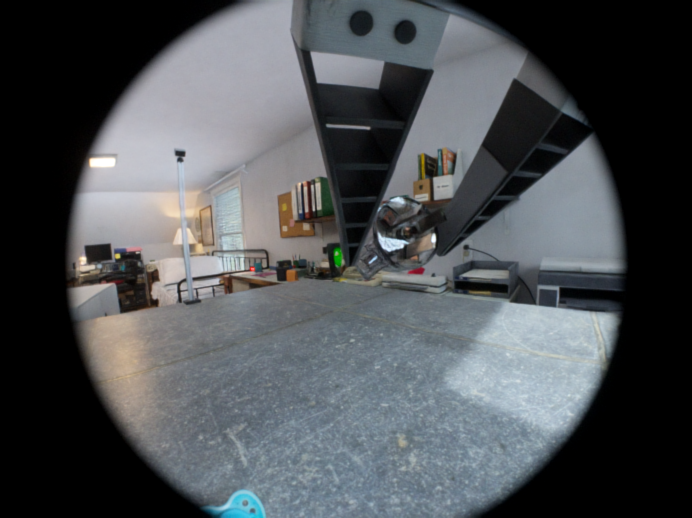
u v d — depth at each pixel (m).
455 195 0.113
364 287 1.107
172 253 5.409
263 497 0.191
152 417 0.289
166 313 0.814
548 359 0.386
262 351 0.504
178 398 0.338
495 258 1.341
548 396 0.292
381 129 0.072
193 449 0.243
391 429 0.275
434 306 0.759
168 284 3.134
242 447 0.252
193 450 0.241
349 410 0.314
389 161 0.070
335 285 1.191
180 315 0.786
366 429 0.278
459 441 0.245
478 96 1.296
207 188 4.072
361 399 0.336
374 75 1.534
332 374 0.406
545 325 0.532
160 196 4.351
